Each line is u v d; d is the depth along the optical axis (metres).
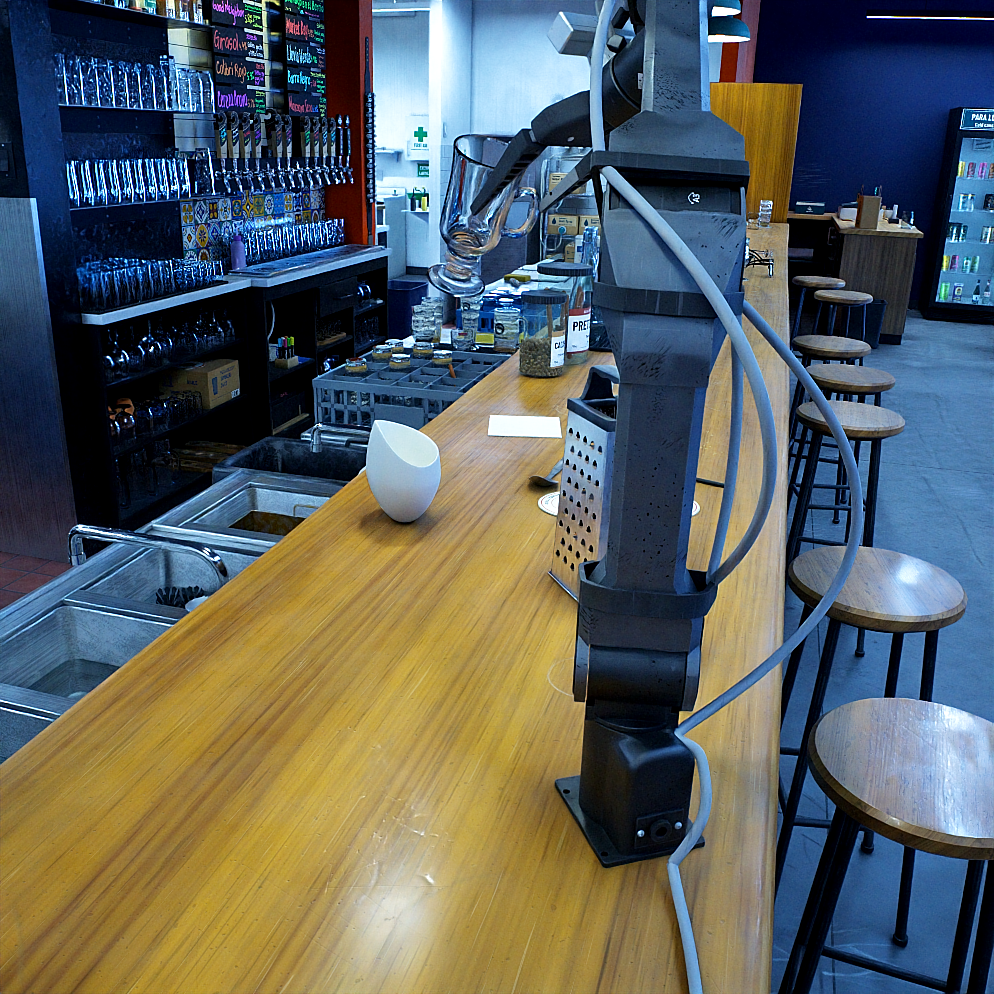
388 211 10.750
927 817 1.163
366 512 1.240
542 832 0.671
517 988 0.544
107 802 0.687
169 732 0.772
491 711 0.814
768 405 0.494
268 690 0.835
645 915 0.599
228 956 0.560
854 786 1.220
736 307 0.543
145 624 1.624
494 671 0.876
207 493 2.152
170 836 0.656
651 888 0.622
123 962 0.552
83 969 0.546
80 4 3.330
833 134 9.692
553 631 0.950
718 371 2.071
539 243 8.355
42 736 0.761
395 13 10.315
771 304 2.994
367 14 5.405
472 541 1.159
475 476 1.383
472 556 1.117
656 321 0.535
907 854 1.875
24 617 1.591
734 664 0.897
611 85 0.787
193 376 4.238
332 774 0.727
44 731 0.769
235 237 4.547
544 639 0.934
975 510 4.351
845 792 1.213
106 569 1.776
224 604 0.987
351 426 1.964
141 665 0.868
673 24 0.633
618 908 0.604
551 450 1.508
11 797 0.688
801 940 1.578
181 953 0.560
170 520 2.011
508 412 1.713
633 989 0.545
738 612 0.998
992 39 9.014
